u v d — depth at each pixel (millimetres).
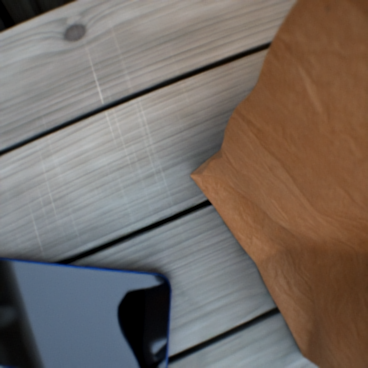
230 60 353
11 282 305
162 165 331
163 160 331
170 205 329
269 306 327
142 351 306
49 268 308
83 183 325
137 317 308
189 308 323
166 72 338
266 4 351
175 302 322
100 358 304
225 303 325
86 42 335
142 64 337
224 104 339
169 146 333
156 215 327
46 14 335
